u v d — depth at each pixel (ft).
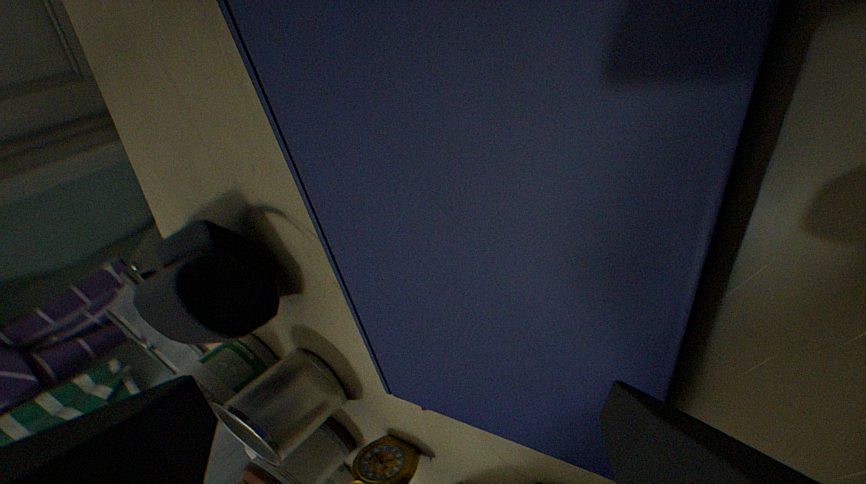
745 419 0.460
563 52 0.250
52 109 3.385
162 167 0.642
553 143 0.295
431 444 0.929
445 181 0.362
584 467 0.598
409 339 0.575
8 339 3.547
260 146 0.505
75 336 3.908
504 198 0.347
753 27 0.202
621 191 0.298
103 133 3.698
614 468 0.256
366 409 0.965
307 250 0.623
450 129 0.323
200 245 0.606
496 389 0.563
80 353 3.864
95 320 3.960
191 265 0.585
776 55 0.239
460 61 0.281
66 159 3.512
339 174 0.413
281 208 0.577
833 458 0.437
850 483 0.449
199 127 0.531
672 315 0.354
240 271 0.638
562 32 0.242
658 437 0.208
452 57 0.282
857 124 0.244
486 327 0.482
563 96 0.268
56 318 3.767
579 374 0.465
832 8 0.214
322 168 0.417
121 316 2.977
